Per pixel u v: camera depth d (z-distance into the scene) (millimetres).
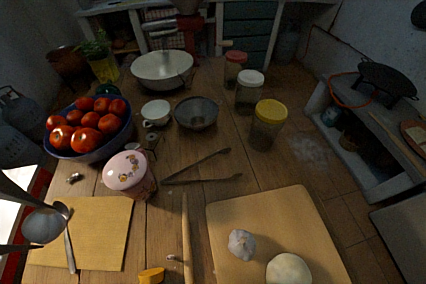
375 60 1309
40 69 1691
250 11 1521
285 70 2218
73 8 1611
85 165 468
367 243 931
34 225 169
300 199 383
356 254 899
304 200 381
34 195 419
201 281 303
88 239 343
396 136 896
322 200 1122
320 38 1870
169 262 324
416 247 700
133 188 303
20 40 1431
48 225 179
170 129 551
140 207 394
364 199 1110
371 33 1281
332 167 1283
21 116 1172
